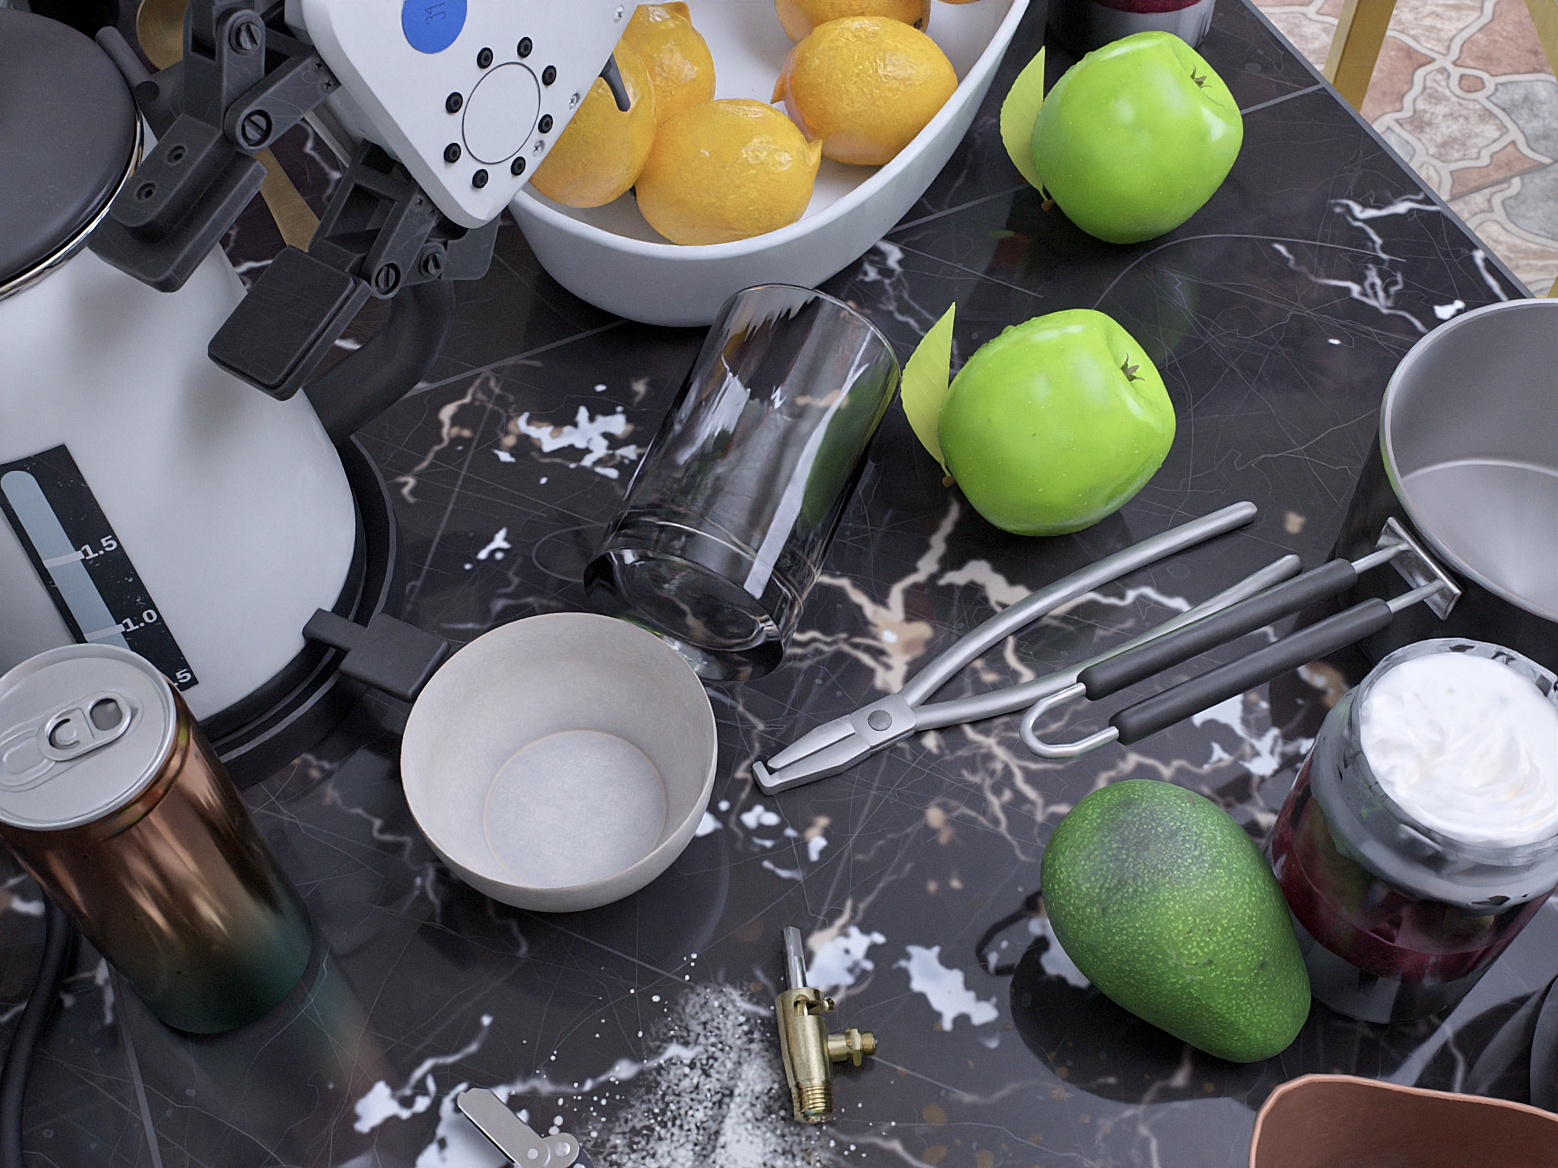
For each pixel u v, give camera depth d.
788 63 0.717
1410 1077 0.527
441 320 0.602
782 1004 0.531
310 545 0.572
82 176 0.446
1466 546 0.633
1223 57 0.795
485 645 0.568
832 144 0.714
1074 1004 0.543
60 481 0.479
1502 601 0.529
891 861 0.571
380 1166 0.519
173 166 0.425
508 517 0.655
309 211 0.748
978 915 0.560
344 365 0.609
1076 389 0.577
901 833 0.577
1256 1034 0.506
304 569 0.571
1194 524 0.639
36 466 0.472
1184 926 0.484
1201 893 0.485
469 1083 0.533
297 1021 0.545
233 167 0.429
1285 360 0.691
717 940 0.557
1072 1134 0.520
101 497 0.490
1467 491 0.648
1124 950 0.490
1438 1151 0.376
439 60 0.451
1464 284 0.712
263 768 0.587
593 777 0.587
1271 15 2.003
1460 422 0.638
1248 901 0.490
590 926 0.561
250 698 0.577
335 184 0.760
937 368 0.639
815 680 0.611
